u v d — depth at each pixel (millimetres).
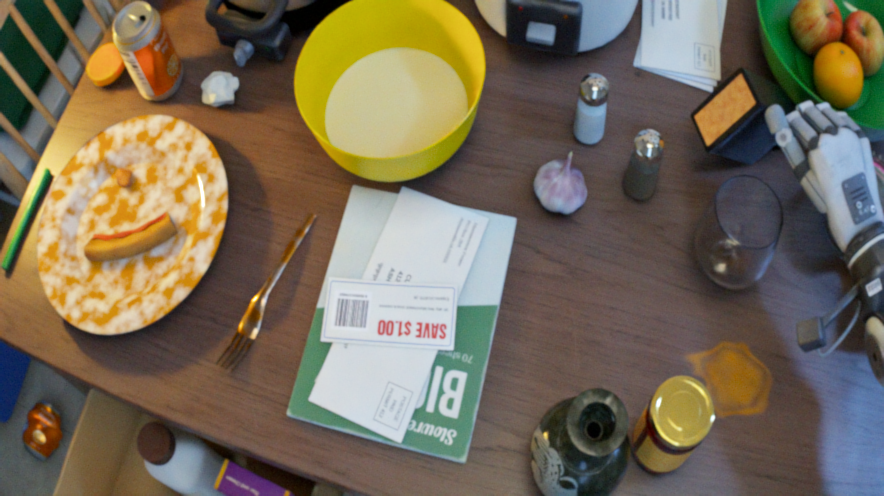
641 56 932
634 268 825
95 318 827
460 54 896
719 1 965
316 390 788
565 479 654
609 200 861
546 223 855
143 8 885
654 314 802
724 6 964
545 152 892
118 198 910
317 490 899
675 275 818
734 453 733
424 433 764
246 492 864
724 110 788
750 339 781
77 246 887
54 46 1401
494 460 755
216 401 801
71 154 952
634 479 734
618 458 656
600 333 799
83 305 836
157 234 868
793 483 712
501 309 819
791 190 848
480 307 813
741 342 780
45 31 1434
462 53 891
